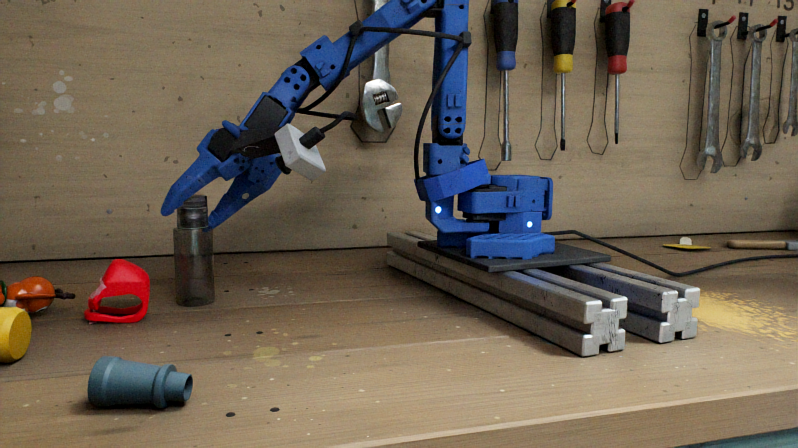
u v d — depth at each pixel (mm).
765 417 370
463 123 526
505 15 804
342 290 601
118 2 714
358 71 805
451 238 584
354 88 806
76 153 724
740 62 976
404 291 600
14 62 693
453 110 524
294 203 805
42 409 331
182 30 738
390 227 847
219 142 525
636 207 958
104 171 735
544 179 571
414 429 312
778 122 1014
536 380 378
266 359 410
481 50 849
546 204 577
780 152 1024
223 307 536
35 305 487
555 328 443
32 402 339
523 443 323
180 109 749
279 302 554
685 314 455
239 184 561
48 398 345
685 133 965
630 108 930
